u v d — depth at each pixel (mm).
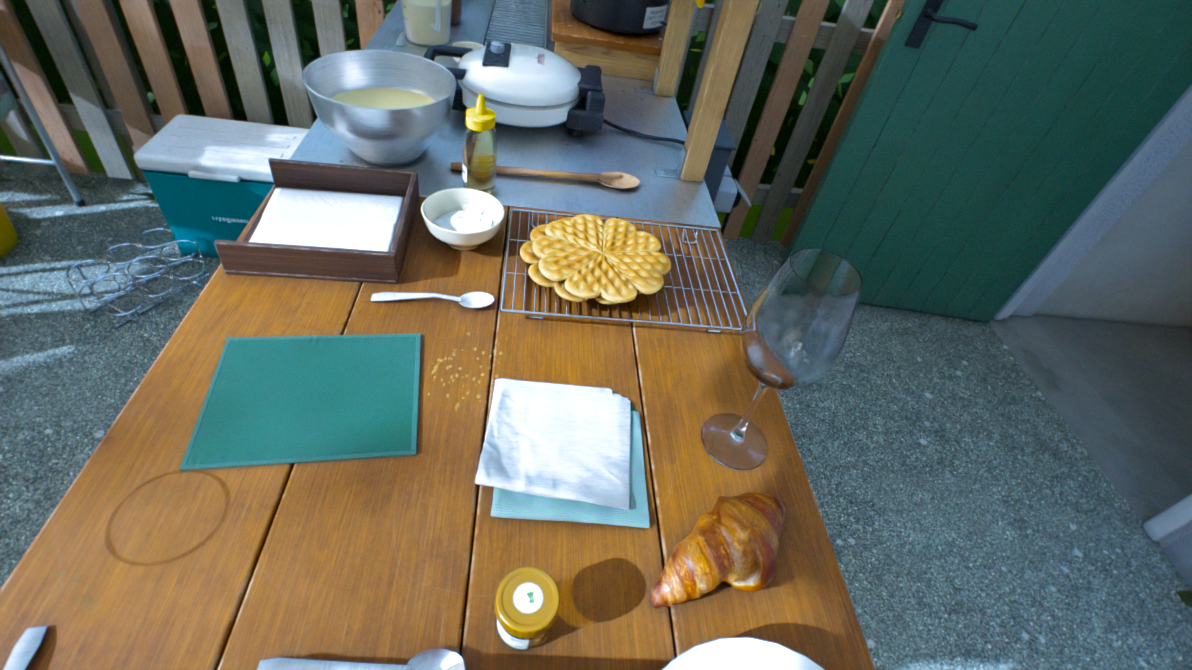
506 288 723
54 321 1668
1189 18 1568
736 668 414
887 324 2240
